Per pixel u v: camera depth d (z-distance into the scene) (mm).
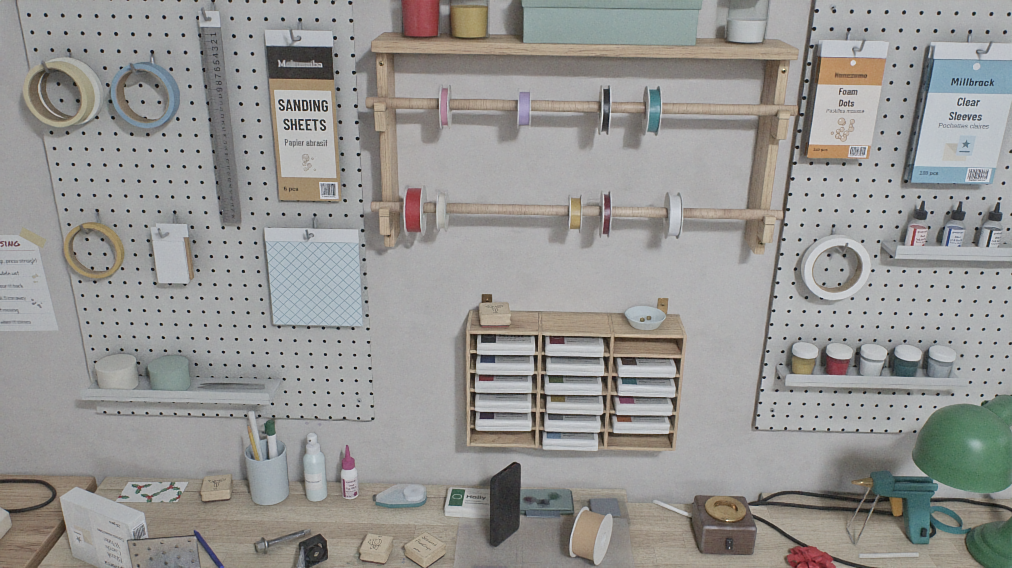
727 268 1454
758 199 1347
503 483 1388
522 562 1402
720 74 1332
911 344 1475
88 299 1474
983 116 1284
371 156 1393
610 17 1209
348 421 1584
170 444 1612
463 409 1570
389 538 1433
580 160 1389
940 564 1431
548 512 1516
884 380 1435
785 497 1593
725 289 1469
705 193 1405
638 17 1208
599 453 1600
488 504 1530
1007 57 1255
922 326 1462
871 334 1469
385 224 1322
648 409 1449
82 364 1550
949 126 1291
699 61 1325
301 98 1318
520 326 1431
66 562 1404
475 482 1630
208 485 1560
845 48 1255
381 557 1404
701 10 1297
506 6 1300
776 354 1488
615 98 1350
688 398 1552
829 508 1554
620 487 1628
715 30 1307
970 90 1270
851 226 1397
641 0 1197
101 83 1333
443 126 1372
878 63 1259
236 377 1527
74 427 1602
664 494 1632
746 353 1515
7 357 1548
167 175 1387
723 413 1562
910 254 1350
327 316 1441
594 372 1425
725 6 1294
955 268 1421
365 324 1482
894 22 1275
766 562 1429
